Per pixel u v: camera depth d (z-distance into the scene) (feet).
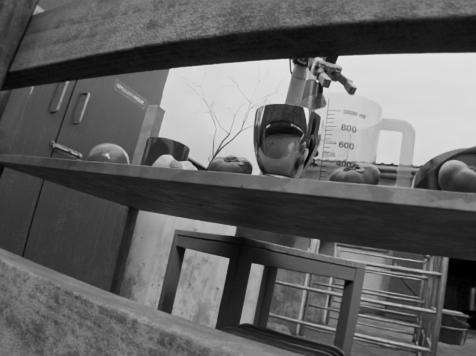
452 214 0.827
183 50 0.920
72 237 6.147
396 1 0.656
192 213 2.154
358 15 0.684
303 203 1.078
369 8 0.677
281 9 0.773
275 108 1.179
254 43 0.828
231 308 2.270
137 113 7.389
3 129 1.840
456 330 7.668
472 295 24.430
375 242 1.763
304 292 11.211
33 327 0.829
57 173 1.623
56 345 0.779
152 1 0.991
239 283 2.316
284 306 11.385
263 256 2.434
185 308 8.675
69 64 1.120
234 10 0.834
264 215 1.548
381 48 0.740
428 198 0.822
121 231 2.785
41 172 1.734
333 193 0.929
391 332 14.939
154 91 7.793
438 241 1.320
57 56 1.140
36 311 0.839
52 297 0.826
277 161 1.173
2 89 1.485
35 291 0.860
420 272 6.529
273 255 2.476
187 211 2.093
